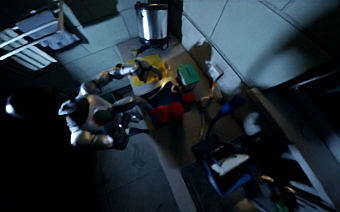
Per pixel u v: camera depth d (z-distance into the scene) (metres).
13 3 0.378
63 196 1.172
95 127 0.412
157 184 1.210
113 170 1.273
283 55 0.264
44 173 1.265
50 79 0.818
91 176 1.251
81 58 0.788
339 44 0.166
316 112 0.297
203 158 0.439
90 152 1.354
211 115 0.586
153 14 0.518
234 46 0.398
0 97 0.597
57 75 0.818
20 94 0.204
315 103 0.301
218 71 0.514
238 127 0.558
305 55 0.222
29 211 1.043
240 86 0.447
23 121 1.105
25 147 1.388
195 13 0.515
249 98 0.428
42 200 1.153
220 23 0.409
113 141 0.336
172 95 0.636
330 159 0.282
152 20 0.541
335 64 0.223
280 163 0.397
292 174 0.360
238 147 0.519
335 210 0.218
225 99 0.584
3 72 0.589
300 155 0.295
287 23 0.227
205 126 0.565
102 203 1.148
